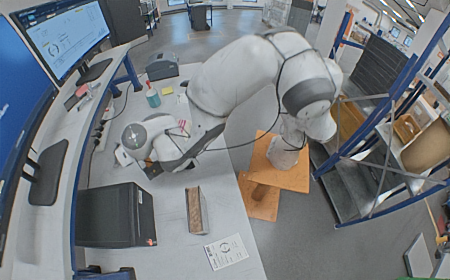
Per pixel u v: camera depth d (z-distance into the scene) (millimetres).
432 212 1134
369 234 1183
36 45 182
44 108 253
